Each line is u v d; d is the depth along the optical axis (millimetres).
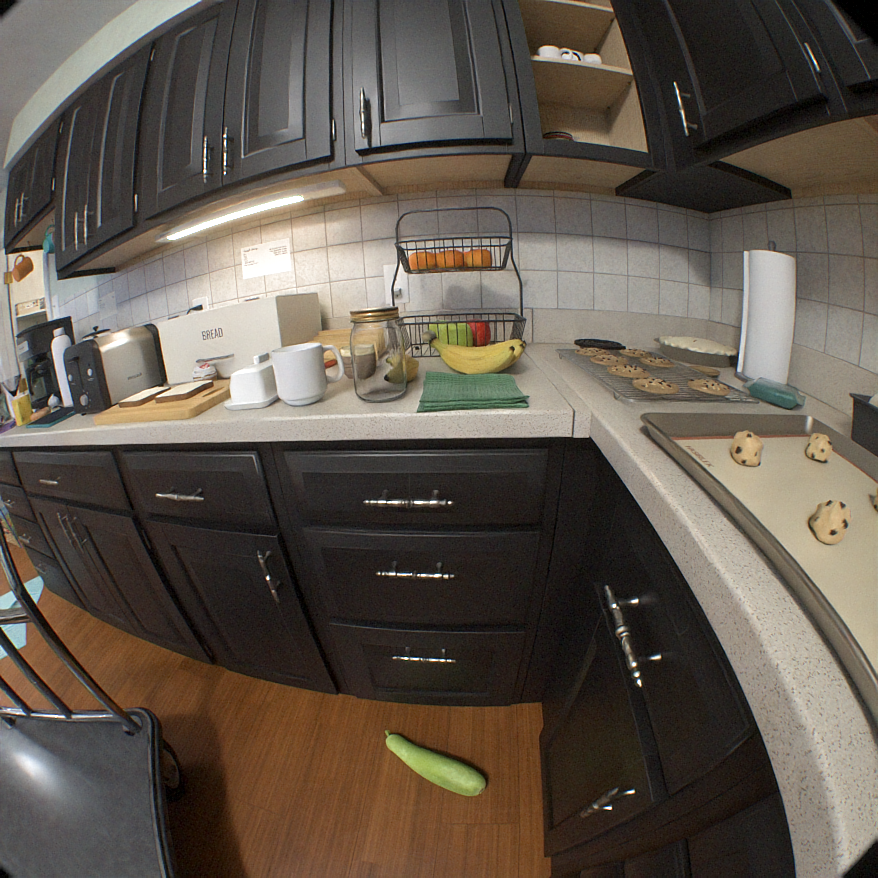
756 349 564
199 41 453
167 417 563
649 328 962
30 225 686
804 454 286
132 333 769
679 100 381
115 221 683
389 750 790
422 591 641
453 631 684
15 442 658
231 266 1033
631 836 203
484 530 593
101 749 419
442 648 707
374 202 928
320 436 526
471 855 486
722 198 620
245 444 585
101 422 595
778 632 123
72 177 612
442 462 541
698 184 580
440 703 806
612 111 677
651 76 453
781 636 120
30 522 844
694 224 822
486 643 687
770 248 484
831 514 157
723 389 466
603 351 751
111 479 648
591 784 337
